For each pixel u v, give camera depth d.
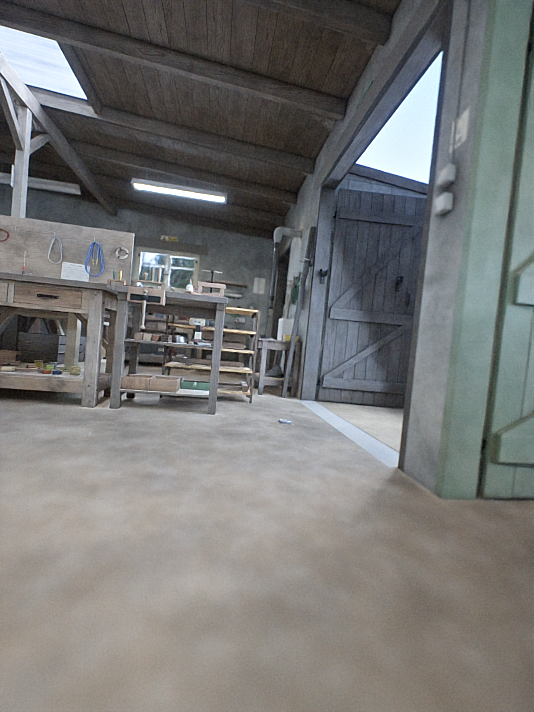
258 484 1.278
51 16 2.494
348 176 3.513
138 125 3.502
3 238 2.611
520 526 1.135
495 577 0.846
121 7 2.353
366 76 2.471
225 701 0.494
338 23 2.085
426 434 1.426
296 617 0.661
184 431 1.915
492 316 1.298
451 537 1.021
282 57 2.548
